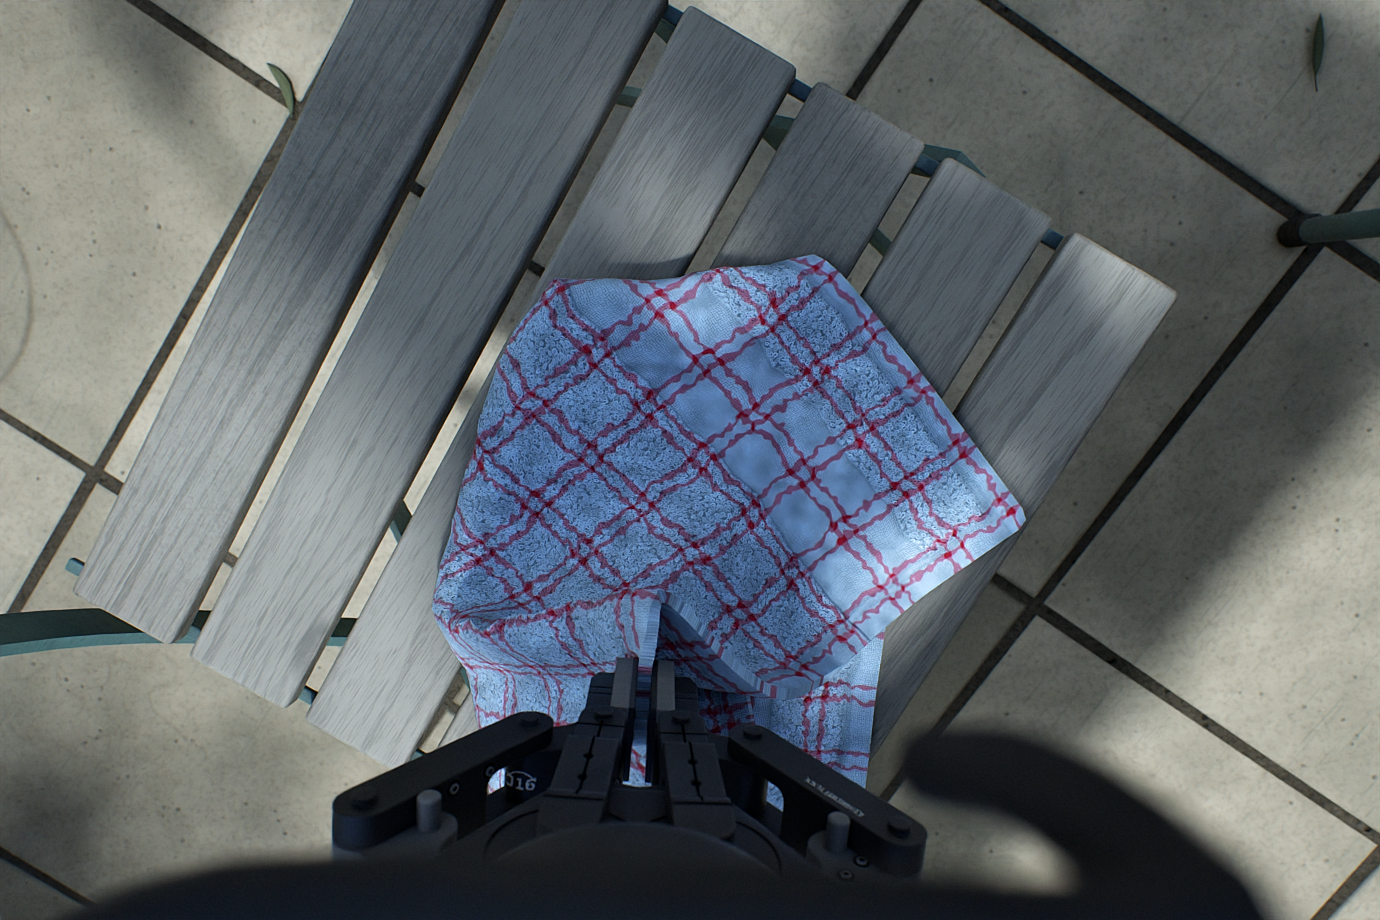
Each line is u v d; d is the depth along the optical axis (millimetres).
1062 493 800
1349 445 781
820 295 325
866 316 330
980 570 347
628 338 316
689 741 217
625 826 136
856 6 750
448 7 327
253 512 849
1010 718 836
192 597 369
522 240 338
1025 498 342
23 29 795
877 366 334
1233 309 769
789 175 329
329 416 353
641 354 319
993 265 330
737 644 319
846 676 352
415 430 352
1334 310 765
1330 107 740
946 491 339
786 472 340
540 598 328
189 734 886
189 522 363
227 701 879
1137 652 819
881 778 850
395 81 332
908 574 344
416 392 350
